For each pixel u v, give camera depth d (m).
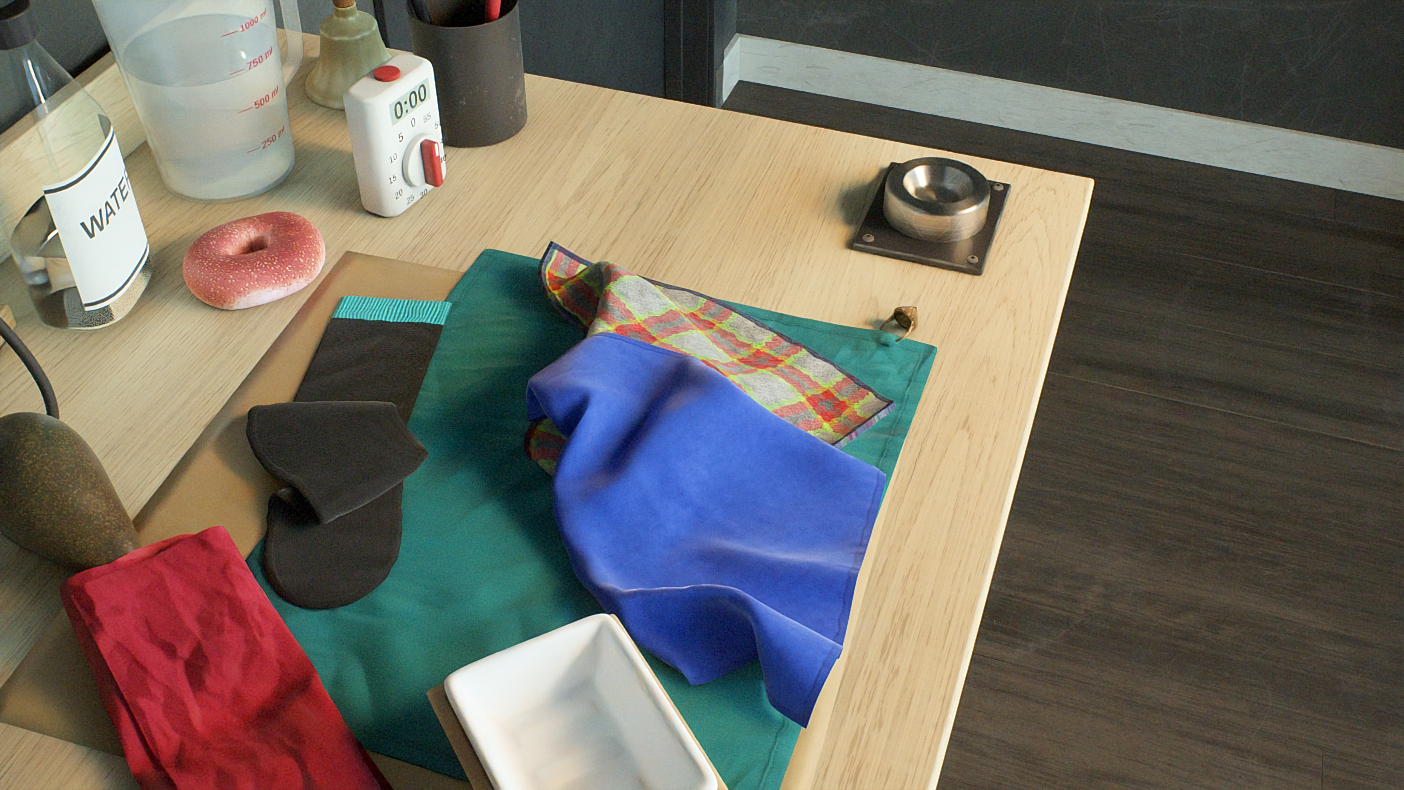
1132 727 1.653
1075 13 2.437
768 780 0.677
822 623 0.744
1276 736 1.643
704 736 0.695
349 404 0.848
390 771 0.681
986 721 1.659
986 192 0.986
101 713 0.705
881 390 0.879
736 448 0.815
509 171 1.059
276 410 0.847
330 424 0.837
